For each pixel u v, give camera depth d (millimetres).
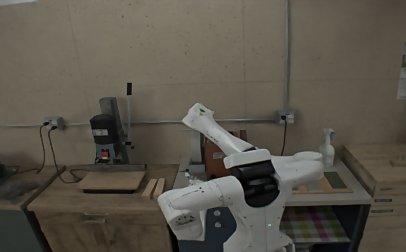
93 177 1902
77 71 1934
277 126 1991
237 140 1290
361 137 1978
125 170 1962
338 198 1519
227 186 901
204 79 1896
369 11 1646
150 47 1836
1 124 2145
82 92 1993
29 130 2147
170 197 897
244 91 1909
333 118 1938
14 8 1787
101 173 1952
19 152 2236
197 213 887
